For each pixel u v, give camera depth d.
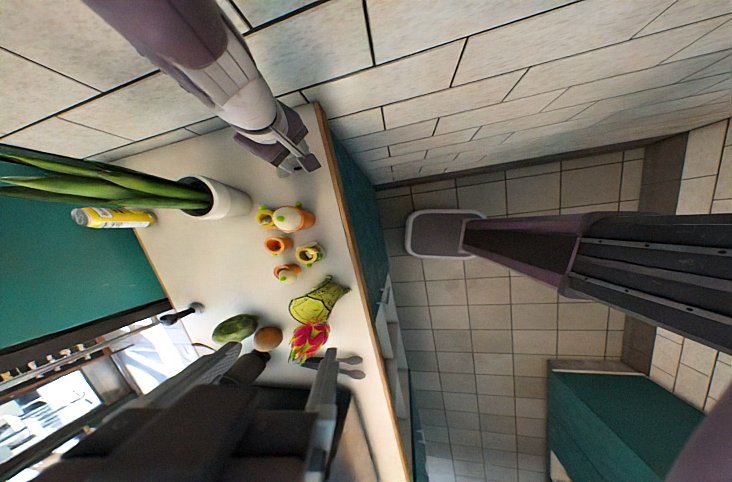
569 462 1.198
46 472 0.058
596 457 0.983
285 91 0.323
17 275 0.384
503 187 1.099
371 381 0.507
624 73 0.384
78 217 0.395
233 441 0.067
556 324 1.249
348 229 0.405
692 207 0.833
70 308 0.436
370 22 0.230
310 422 0.085
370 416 0.544
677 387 0.988
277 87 0.312
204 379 0.124
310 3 0.205
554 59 0.323
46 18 0.190
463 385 1.519
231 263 0.491
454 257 1.021
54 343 0.410
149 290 0.572
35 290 0.399
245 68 0.137
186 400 0.073
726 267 0.189
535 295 1.226
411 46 0.267
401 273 1.364
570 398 1.094
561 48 0.302
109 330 0.485
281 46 0.246
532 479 1.642
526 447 1.563
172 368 2.251
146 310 0.558
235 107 0.160
